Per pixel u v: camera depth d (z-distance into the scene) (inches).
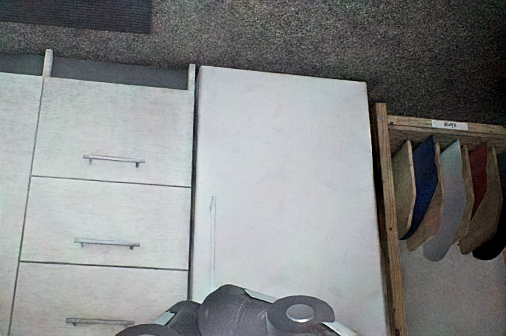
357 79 88.37
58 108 78.58
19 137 76.34
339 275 74.90
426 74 87.30
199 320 8.97
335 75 87.52
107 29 78.51
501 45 81.58
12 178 74.34
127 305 71.23
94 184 75.77
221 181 76.75
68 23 77.51
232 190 76.56
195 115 82.70
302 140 80.72
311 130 81.48
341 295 74.04
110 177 76.44
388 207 87.14
